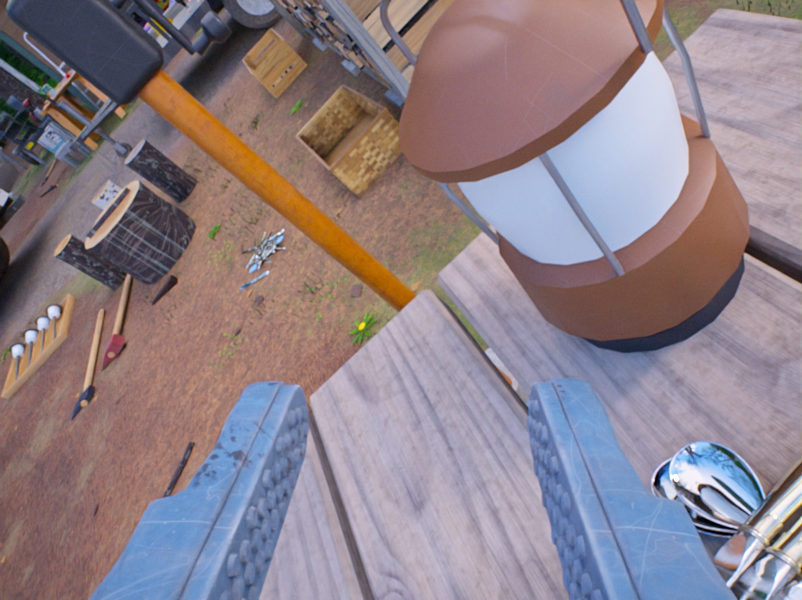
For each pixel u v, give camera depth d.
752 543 0.209
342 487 0.392
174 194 3.533
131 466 2.180
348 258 0.748
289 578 0.380
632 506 0.075
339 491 0.397
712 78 0.375
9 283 5.961
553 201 0.225
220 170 3.422
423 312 0.434
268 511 0.090
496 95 0.198
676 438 0.272
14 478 2.898
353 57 2.398
